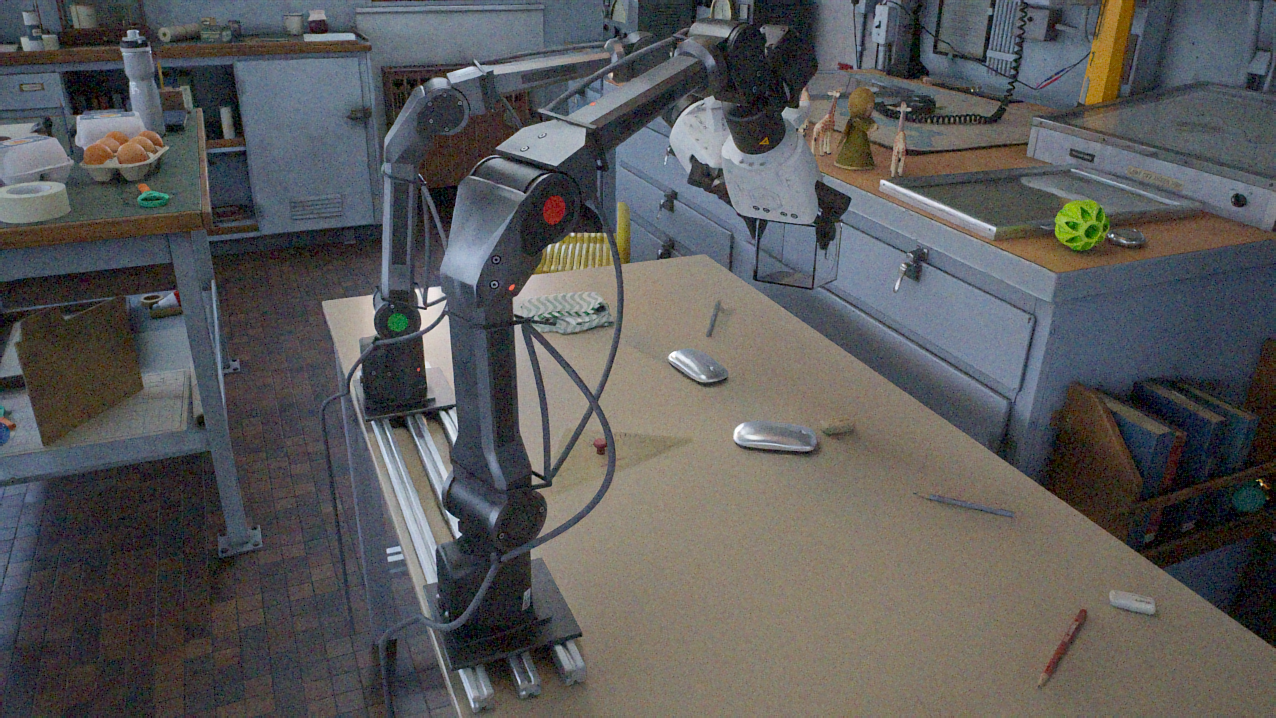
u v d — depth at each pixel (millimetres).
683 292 1796
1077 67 2498
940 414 1608
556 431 1305
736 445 1283
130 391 2383
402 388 1309
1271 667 917
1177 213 1558
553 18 4840
